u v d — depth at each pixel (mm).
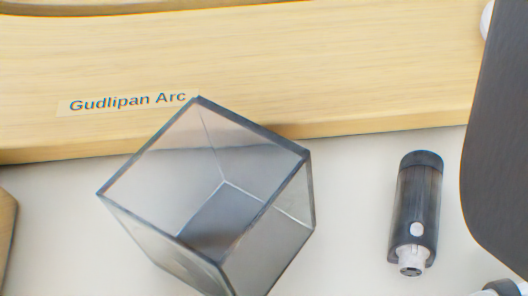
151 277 284
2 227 284
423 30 348
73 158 318
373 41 342
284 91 320
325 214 305
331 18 354
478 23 352
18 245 294
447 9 359
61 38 344
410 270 263
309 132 320
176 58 335
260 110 313
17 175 318
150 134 306
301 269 287
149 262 289
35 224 301
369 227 300
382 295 279
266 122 309
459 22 352
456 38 344
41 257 290
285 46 340
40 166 322
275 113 311
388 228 300
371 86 322
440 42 342
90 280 283
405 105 315
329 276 285
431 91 320
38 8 368
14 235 297
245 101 316
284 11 357
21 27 347
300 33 346
